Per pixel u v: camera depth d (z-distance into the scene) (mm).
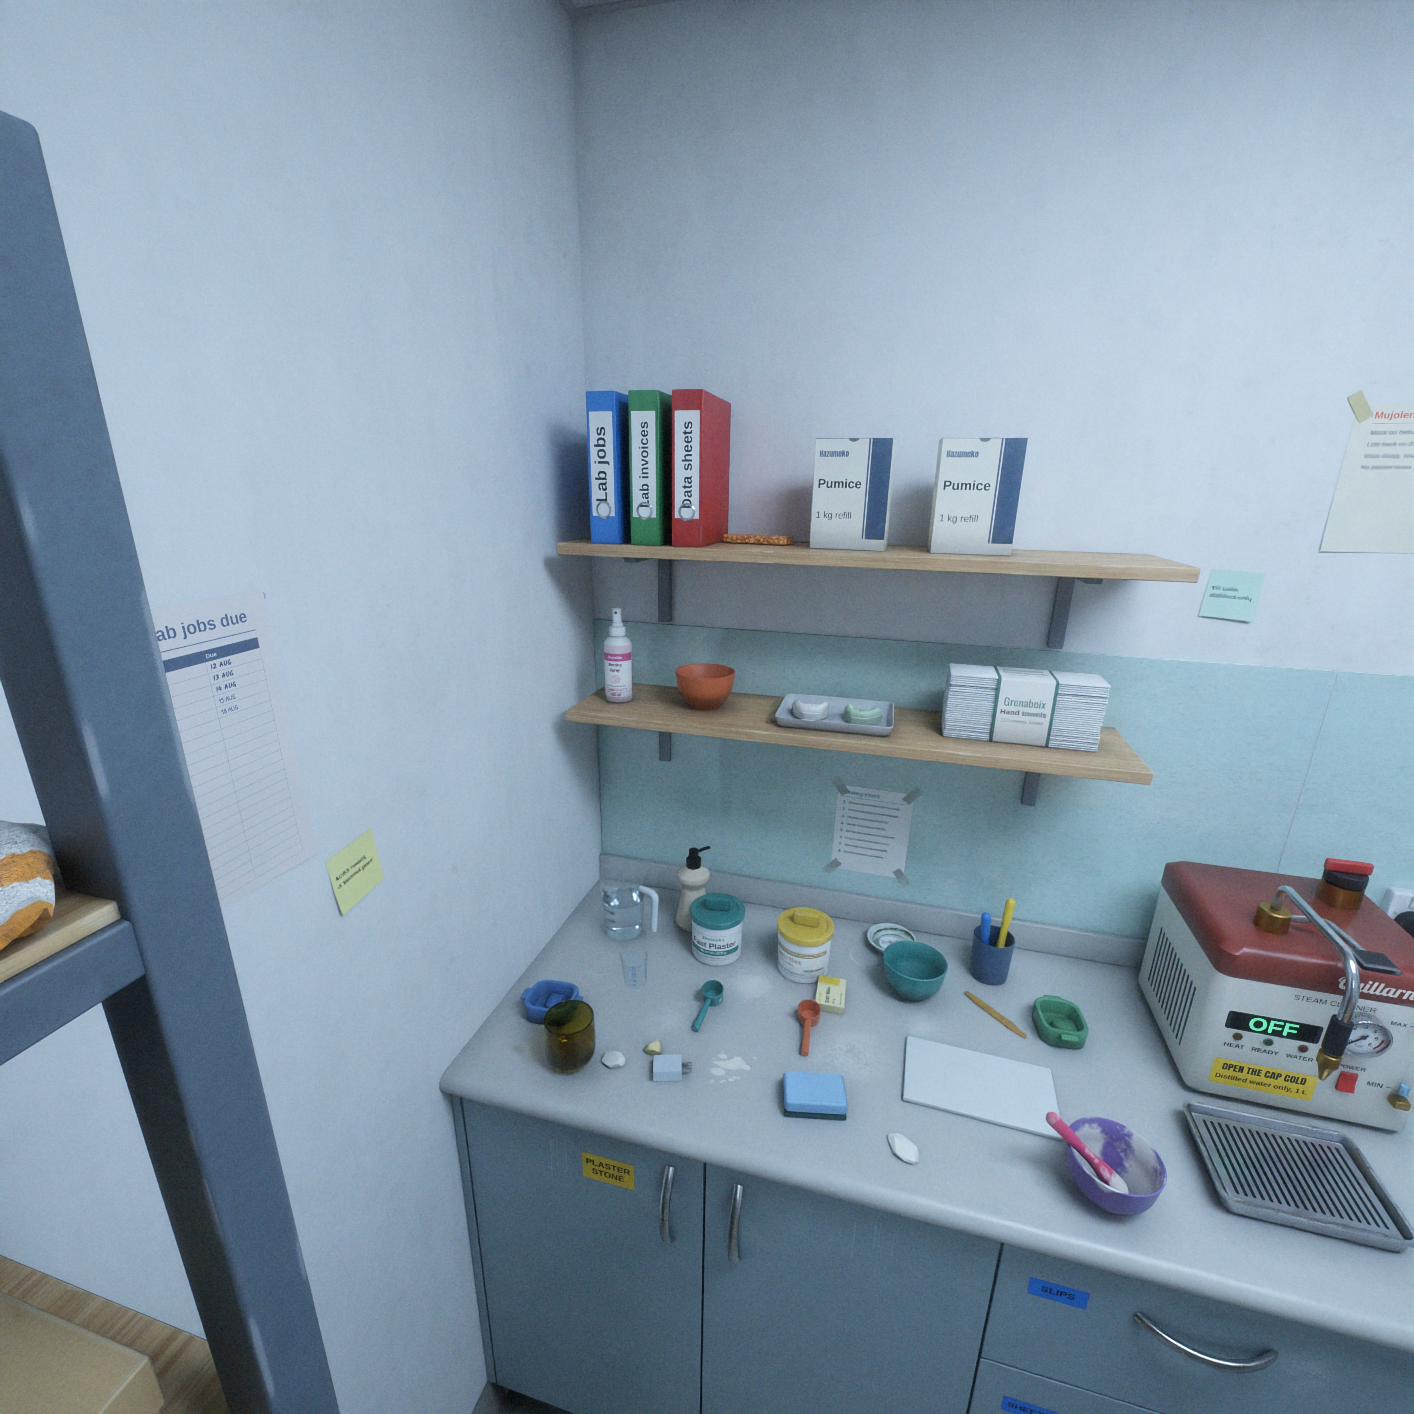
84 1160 581
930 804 1362
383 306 807
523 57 1021
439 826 1005
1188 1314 851
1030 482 1158
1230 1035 1008
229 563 654
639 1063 1097
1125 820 1272
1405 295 967
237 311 637
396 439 847
